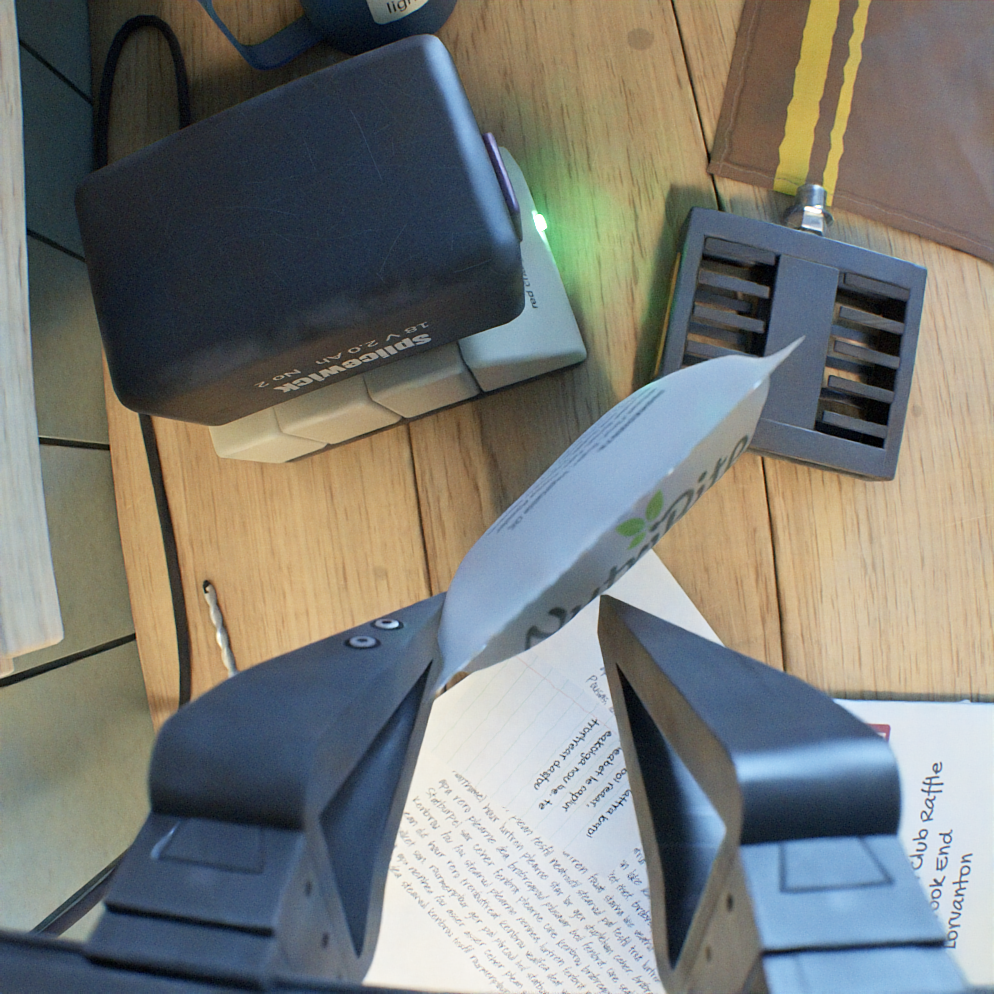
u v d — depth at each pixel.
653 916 0.097
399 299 0.159
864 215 0.268
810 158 0.268
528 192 0.262
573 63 0.278
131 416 0.298
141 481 0.298
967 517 0.269
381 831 0.100
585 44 0.277
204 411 0.189
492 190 0.155
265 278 0.158
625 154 0.277
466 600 0.120
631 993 0.284
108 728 0.271
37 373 0.254
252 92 0.290
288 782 0.068
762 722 0.076
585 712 0.282
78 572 0.269
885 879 0.060
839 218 0.270
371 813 0.103
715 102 0.273
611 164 0.278
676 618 0.278
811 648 0.276
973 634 0.270
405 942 0.292
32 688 0.229
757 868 0.063
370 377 0.218
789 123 0.268
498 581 0.115
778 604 0.281
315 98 0.156
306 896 0.069
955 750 0.265
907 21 0.262
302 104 0.156
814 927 0.057
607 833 0.283
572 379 0.282
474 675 0.286
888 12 0.263
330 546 0.291
